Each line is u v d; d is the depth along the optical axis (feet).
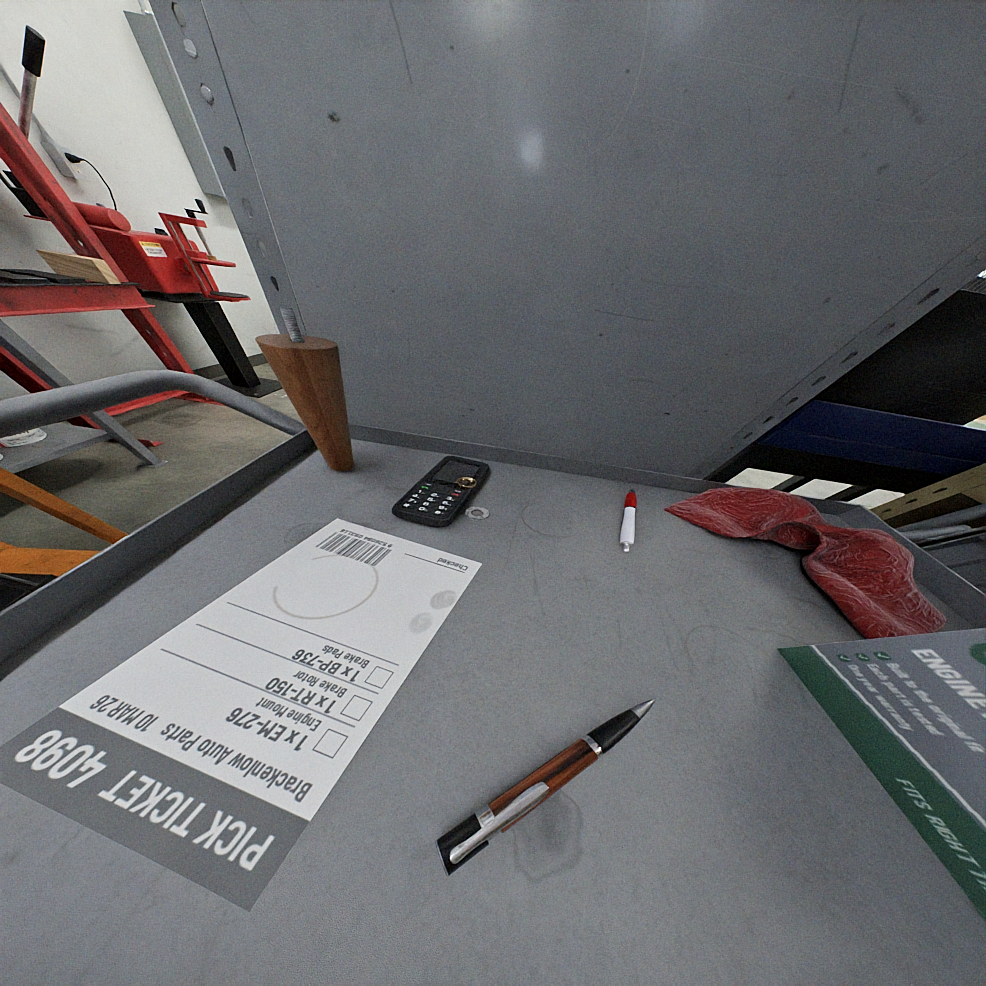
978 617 0.906
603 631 0.712
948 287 0.987
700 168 0.828
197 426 5.232
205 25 0.719
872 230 0.895
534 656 0.640
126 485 3.895
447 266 1.078
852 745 0.590
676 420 1.534
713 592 0.863
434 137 0.829
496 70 0.731
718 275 1.021
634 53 0.694
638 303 1.115
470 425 1.704
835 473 2.157
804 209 0.873
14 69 3.504
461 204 0.937
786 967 0.377
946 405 1.405
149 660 0.531
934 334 1.175
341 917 0.358
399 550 0.813
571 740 0.532
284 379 0.714
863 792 0.535
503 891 0.391
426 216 0.969
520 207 0.930
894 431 1.460
